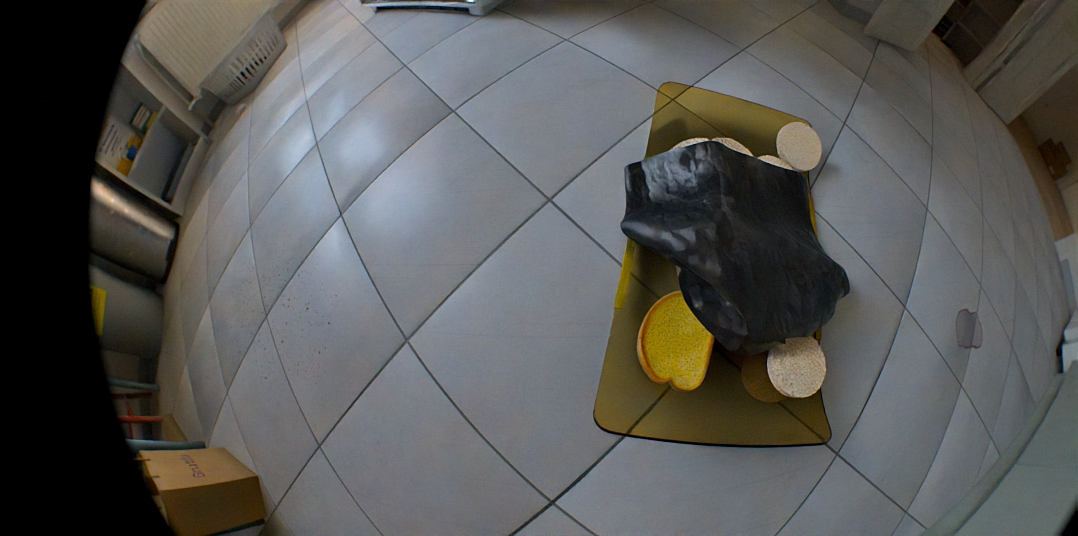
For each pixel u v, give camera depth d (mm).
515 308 376
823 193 459
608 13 622
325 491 240
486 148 461
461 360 348
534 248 405
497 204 426
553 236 412
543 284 388
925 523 226
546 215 422
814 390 299
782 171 432
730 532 274
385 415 309
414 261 390
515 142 466
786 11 714
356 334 345
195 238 360
